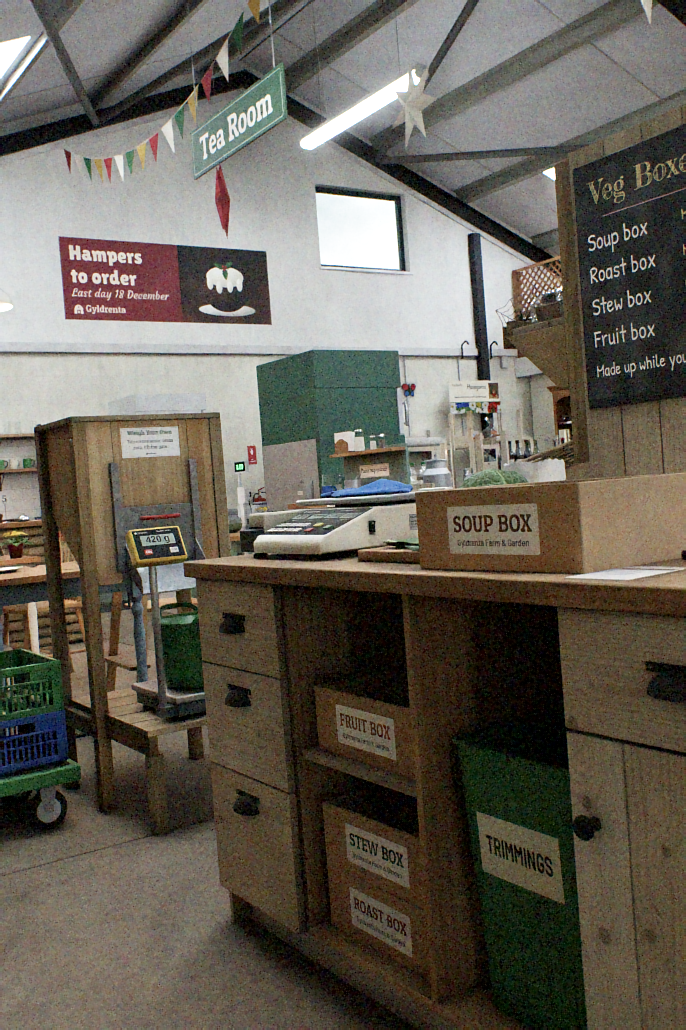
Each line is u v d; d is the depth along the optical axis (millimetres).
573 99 10199
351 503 2238
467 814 1718
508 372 12959
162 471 3473
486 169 11845
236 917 2400
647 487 1515
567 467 2468
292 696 2084
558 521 1462
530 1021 1646
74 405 9836
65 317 9797
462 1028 1698
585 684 1377
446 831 1767
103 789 3333
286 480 7145
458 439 12318
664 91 9753
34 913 2546
